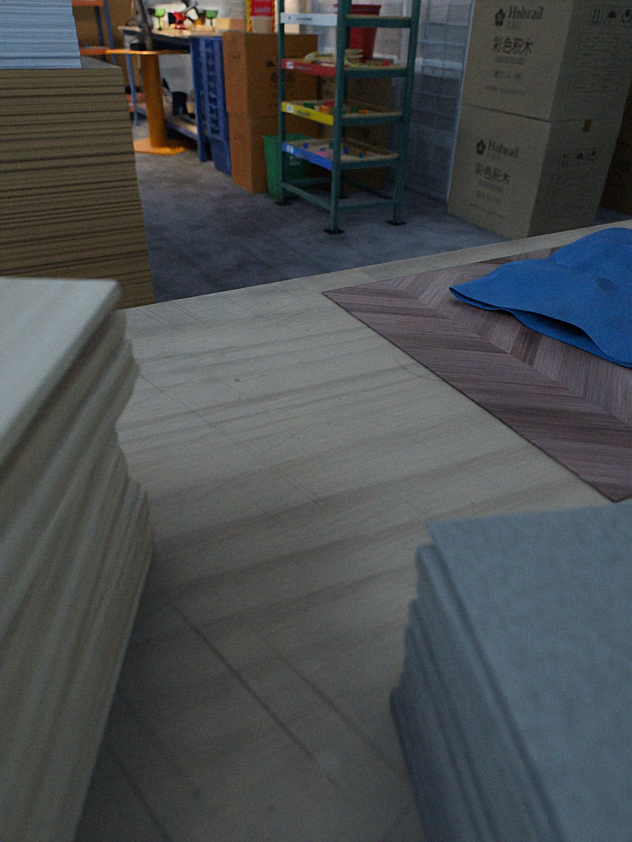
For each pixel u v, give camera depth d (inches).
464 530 6.64
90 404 6.85
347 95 134.81
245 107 138.09
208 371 15.73
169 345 16.88
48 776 6.04
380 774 7.50
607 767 4.57
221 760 7.60
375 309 19.13
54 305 7.10
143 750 7.67
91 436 6.90
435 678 6.42
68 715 6.57
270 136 141.98
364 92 139.88
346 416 14.14
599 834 4.19
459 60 129.92
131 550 9.13
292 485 12.04
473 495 11.92
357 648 8.99
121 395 7.82
